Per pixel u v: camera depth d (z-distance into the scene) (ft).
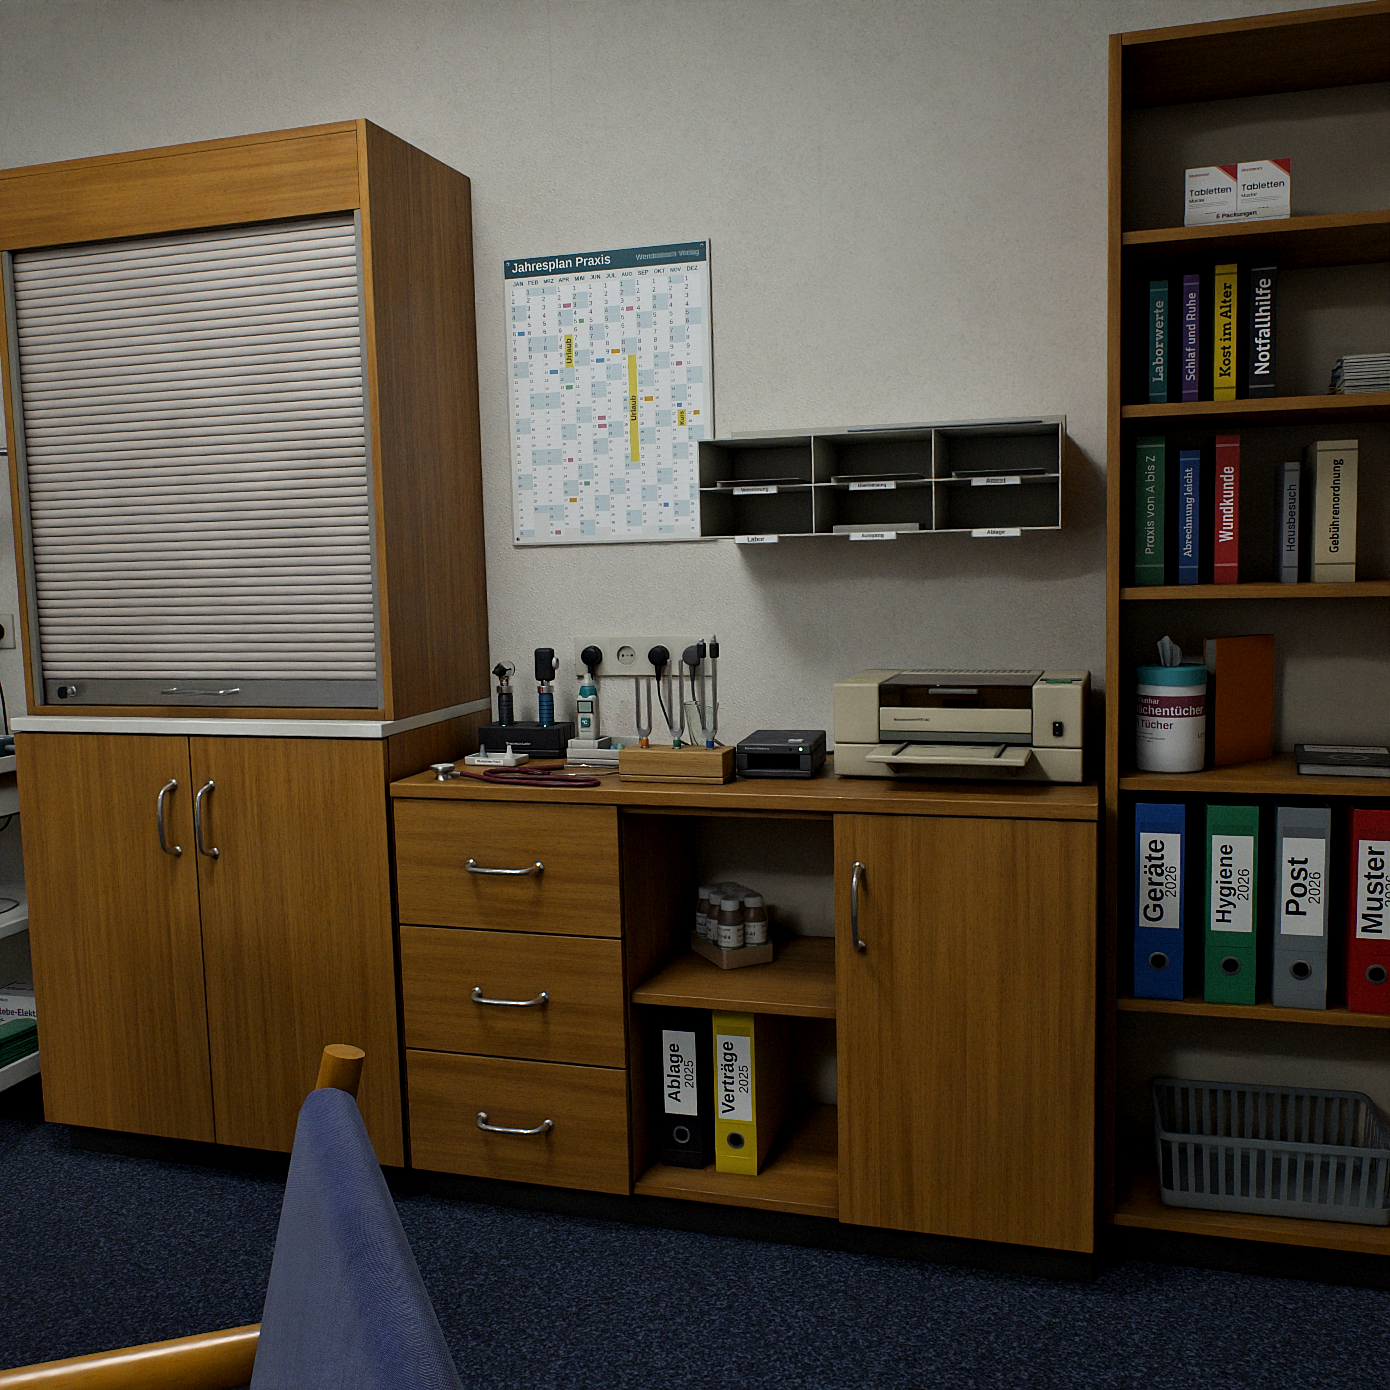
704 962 8.024
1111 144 6.553
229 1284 7.222
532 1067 7.643
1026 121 7.670
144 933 8.346
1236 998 6.866
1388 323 7.199
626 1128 7.508
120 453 8.261
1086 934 6.639
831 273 8.089
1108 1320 6.679
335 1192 2.405
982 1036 6.847
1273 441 7.430
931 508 8.049
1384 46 6.569
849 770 7.413
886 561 8.175
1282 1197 6.985
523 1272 7.278
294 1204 2.704
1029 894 6.701
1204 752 7.041
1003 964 6.777
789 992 7.440
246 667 8.154
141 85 9.361
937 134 7.822
